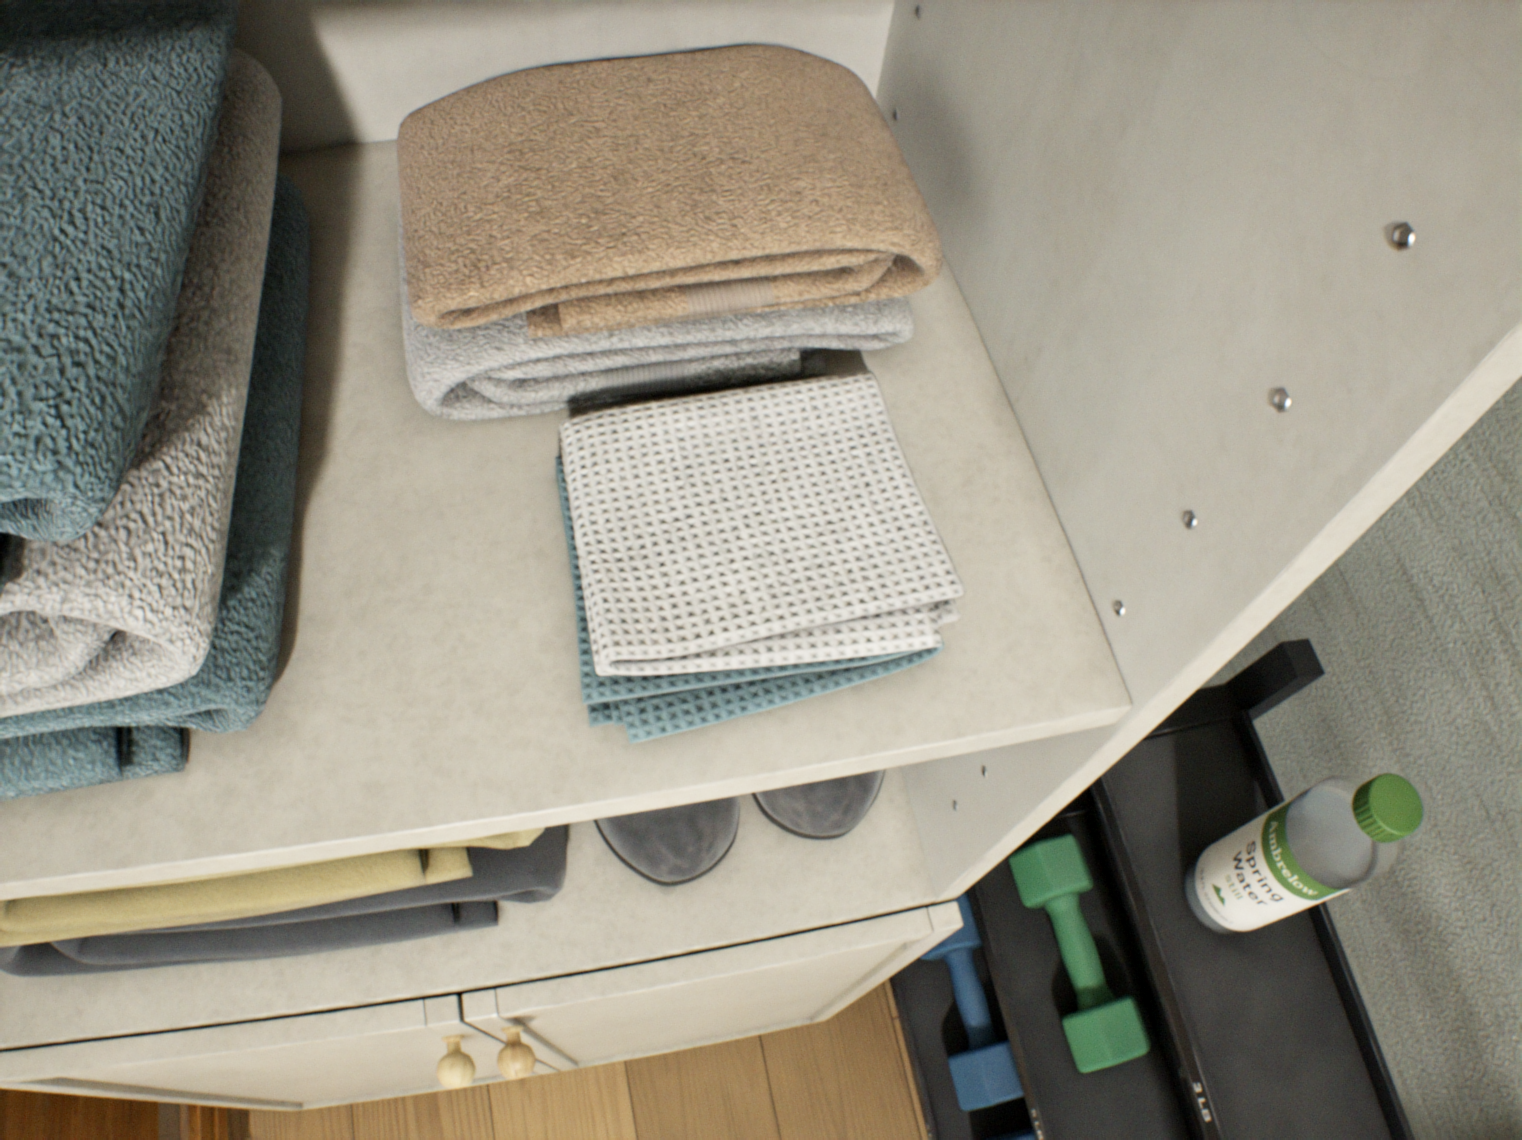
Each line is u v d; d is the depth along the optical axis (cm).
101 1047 57.4
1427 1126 69.8
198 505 28.7
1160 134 30.8
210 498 29.3
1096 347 37.3
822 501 37.9
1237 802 71.2
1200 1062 60.2
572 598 38.6
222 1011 58.6
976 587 40.2
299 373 41.3
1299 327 26.1
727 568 36.1
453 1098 120.4
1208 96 28.0
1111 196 34.4
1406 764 70.3
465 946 62.3
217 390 31.1
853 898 66.0
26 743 31.5
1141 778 71.6
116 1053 57.3
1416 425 22.5
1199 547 32.6
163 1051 57.8
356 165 50.6
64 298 24.3
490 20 47.4
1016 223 42.0
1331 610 77.1
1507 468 58.3
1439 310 21.2
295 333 41.9
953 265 49.4
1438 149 20.3
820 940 65.4
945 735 36.9
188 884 49.8
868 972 86.9
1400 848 71.6
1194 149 29.2
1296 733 83.3
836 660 36.7
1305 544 27.3
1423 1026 69.9
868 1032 128.9
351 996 60.0
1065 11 34.9
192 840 32.5
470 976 61.4
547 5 47.4
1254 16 25.3
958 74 45.0
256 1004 59.0
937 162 49.2
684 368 43.0
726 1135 121.1
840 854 67.4
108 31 30.4
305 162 50.5
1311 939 66.2
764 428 39.3
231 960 59.7
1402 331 22.5
